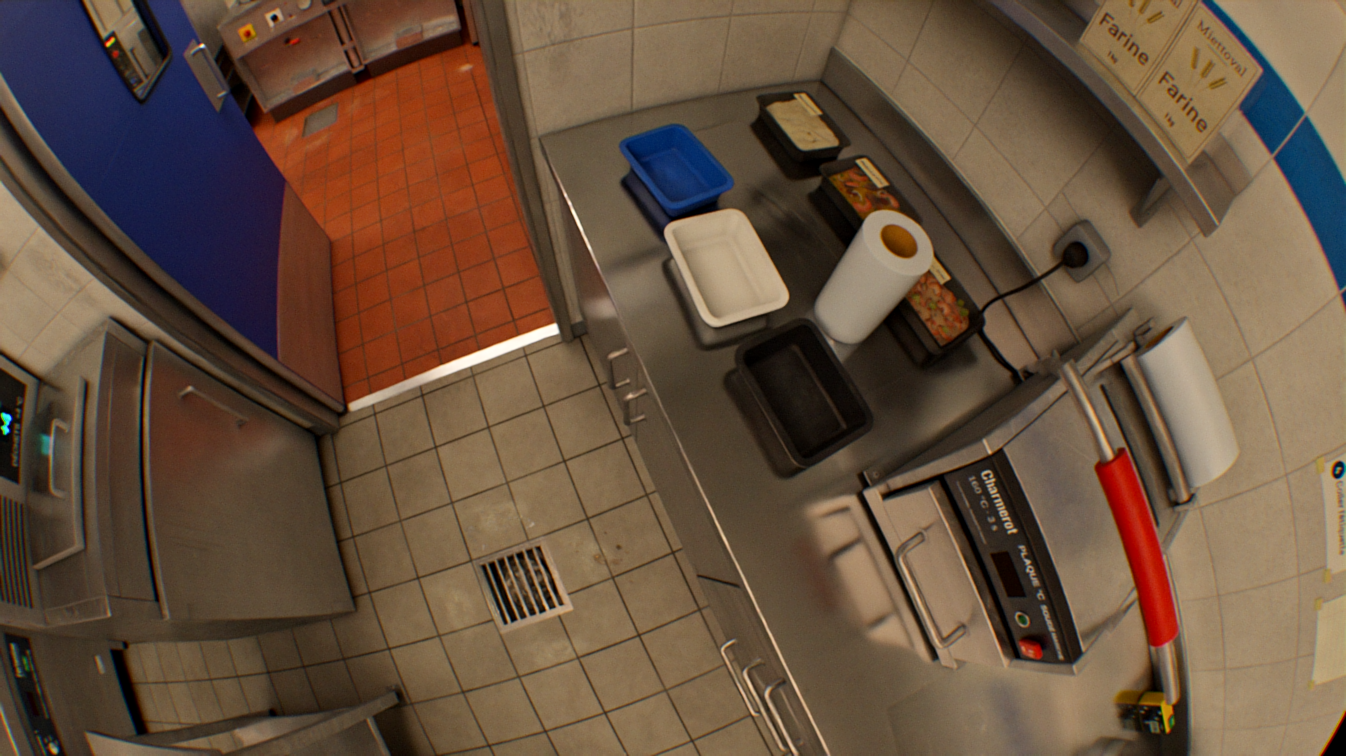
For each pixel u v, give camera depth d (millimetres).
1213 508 373
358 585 1285
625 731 1161
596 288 977
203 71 834
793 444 648
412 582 1312
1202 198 230
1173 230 394
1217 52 154
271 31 1674
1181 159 252
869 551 589
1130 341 449
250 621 752
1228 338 334
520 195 1012
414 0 2103
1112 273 530
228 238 982
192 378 833
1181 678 362
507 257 1823
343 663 1160
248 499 921
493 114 2190
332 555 1223
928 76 736
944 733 466
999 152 667
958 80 676
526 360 1650
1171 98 241
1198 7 147
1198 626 363
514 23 637
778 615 552
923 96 773
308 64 2074
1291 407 219
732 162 866
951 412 677
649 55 803
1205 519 388
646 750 1135
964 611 436
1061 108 507
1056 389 413
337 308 1702
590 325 1371
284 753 542
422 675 1184
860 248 567
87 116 367
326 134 2155
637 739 1151
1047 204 614
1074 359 458
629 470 1512
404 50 2322
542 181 991
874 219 569
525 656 1247
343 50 2059
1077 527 350
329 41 2031
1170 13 187
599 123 898
